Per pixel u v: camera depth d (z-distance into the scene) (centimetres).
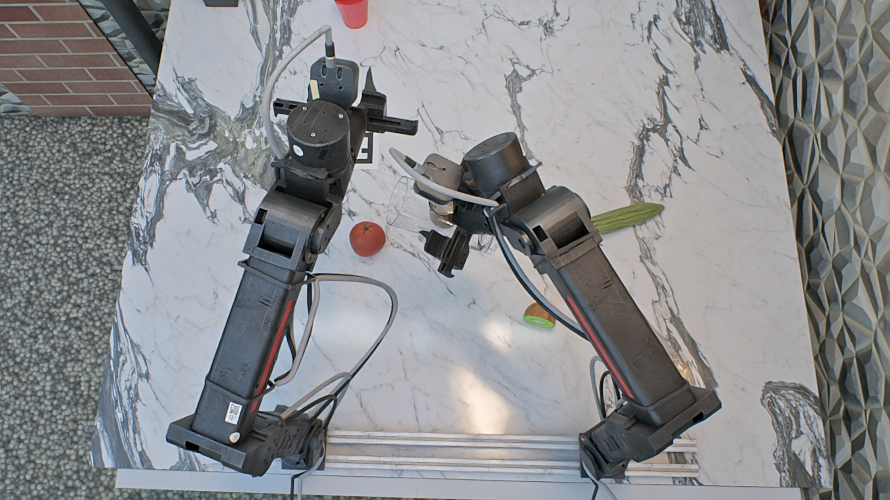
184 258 124.6
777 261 122.1
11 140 234.1
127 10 169.0
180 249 125.1
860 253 116.4
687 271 121.8
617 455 88.2
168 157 131.3
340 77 70.6
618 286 68.1
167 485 112.2
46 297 215.6
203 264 124.1
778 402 114.1
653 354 67.8
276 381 72.6
